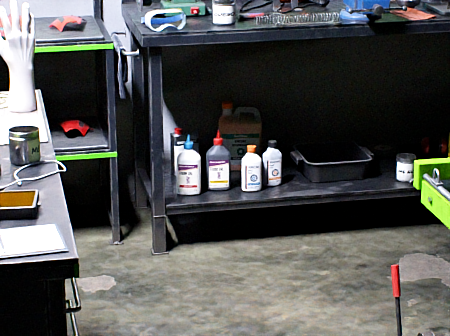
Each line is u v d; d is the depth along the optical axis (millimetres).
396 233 5101
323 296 4490
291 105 5529
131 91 5362
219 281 4631
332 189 5028
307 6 5116
